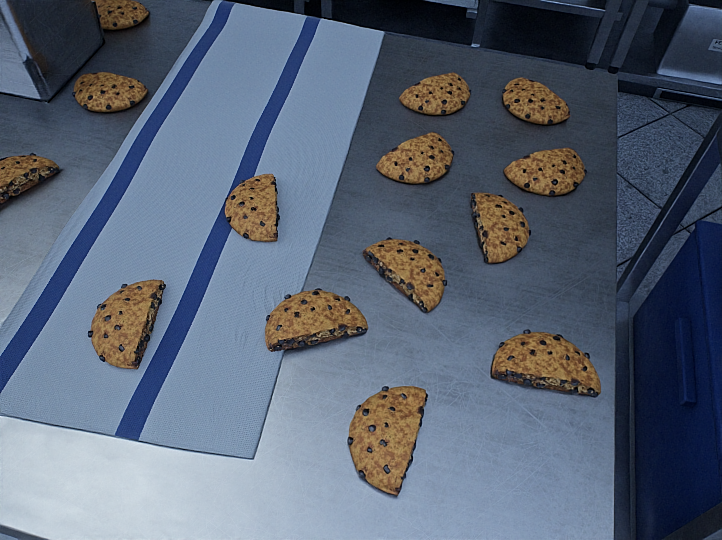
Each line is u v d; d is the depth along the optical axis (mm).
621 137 2080
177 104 723
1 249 587
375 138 701
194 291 559
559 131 718
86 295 553
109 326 512
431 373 517
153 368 510
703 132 2110
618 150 2038
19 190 628
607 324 553
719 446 624
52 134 690
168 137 687
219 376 507
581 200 649
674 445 729
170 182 645
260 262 582
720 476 608
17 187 625
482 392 508
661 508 725
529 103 721
